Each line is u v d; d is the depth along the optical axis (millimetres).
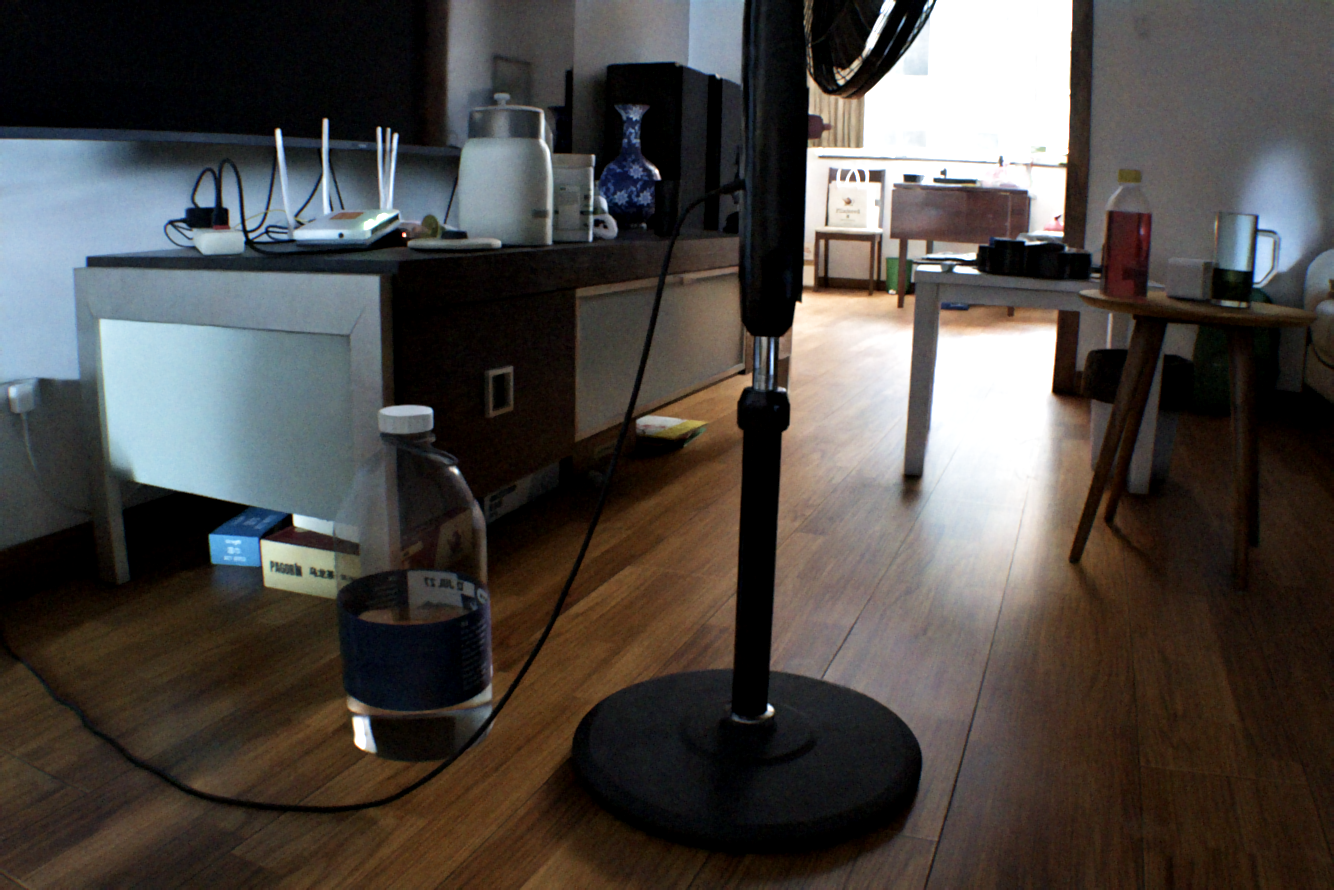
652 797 949
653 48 3375
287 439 1277
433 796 977
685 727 1067
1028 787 1008
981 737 1117
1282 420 3023
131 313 1338
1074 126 3218
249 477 1316
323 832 900
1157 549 1771
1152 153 3145
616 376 1798
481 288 1357
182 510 1698
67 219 1417
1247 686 1216
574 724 1140
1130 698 1200
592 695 1212
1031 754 1075
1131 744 1087
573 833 928
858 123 7243
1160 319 1626
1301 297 3040
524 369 1486
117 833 856
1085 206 3253
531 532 1816
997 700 1207
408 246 1411
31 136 1236
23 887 753
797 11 902
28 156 1333
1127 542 1812
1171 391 2162
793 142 923
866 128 7335
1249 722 1120
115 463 1423
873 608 1502
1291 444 2672
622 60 3167
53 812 872
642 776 983
